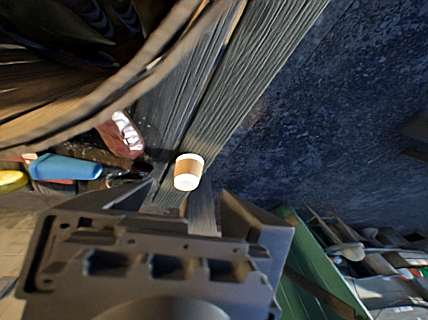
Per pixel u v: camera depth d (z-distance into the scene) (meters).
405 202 1.854
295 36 0.217
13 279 0.985
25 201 1.284
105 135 0.248
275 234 0.081
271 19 0.202
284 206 1.599
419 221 2.389
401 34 0.652
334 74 0.747
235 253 0.059
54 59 0.210
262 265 0.061
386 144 1.120
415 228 2.633
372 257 1.830
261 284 0.055
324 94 0.816
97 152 0.336
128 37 0.199
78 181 0.399
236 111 0.292
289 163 1.189
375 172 1.361
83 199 0.073
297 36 0.217
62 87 0.153
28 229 1.269
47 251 0.061
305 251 1.251
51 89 0.146
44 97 0.127
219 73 0.243
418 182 1.540
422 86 0.824
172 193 0.468
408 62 0.734
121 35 0.197
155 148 0.340
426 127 0.887
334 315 0.957
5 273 1.023
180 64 0.231
